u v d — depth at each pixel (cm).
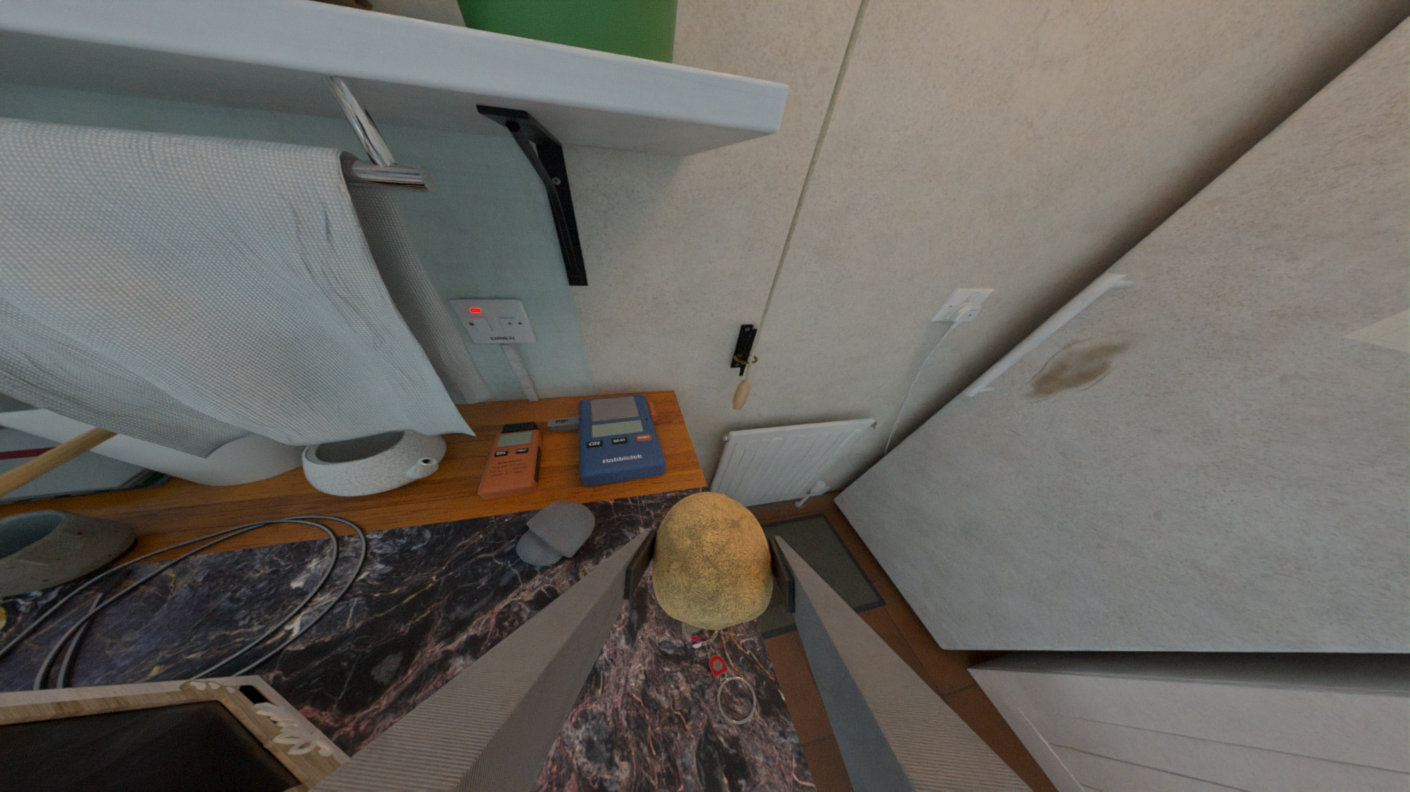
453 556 33.0
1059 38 31.4
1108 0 29.9
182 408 21.8
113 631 26.0
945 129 35.8
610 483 42.1
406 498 38.3
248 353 18.4
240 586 29.3
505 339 45.3
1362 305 34.3
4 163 11.7
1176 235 45.0
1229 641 44.7
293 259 15.5
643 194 35.1
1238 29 33.7
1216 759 50.6
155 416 21.5
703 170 34.4
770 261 44.7
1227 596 44.4
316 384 22.1
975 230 47.3
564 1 14.7
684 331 51.8
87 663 24.3
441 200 32.0
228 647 25.7
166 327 15.9
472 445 46.4
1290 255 37.6
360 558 31.8
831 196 39.2
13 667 23.9
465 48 12.2
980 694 85.1
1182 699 53.0
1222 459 43.5
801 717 78.8
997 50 31.2
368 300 17.9
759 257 43.9
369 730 22.5
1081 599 59.5
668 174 34.1
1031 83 33.9
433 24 11.7
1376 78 32.5
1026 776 73.2
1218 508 44.3
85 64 14.2
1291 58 37.0
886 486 102.8
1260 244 39.3
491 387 53.2
